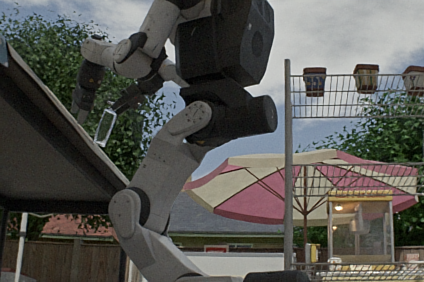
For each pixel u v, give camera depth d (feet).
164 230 6.082
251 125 5.694
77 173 6.396
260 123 5.653
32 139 5.478
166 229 6.103
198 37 6.024
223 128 5.799
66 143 5.363
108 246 24.732
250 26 5.963
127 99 7.345
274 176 25.050
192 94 6.035
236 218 26.642
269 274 5.055
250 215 27.000
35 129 4.819
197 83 6.068
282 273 5.018
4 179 6.768
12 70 4.172
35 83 4.443
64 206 7.455
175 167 5.919
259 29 6.142
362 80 6.744
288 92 6.634
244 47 5.897
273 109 5.843
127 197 5.784
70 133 5.291
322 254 23.430
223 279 5.062
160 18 5.714
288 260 5.953
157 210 5.903
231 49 5.868
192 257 13.789
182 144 6.200
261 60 6.245
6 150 5.805
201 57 5.969
